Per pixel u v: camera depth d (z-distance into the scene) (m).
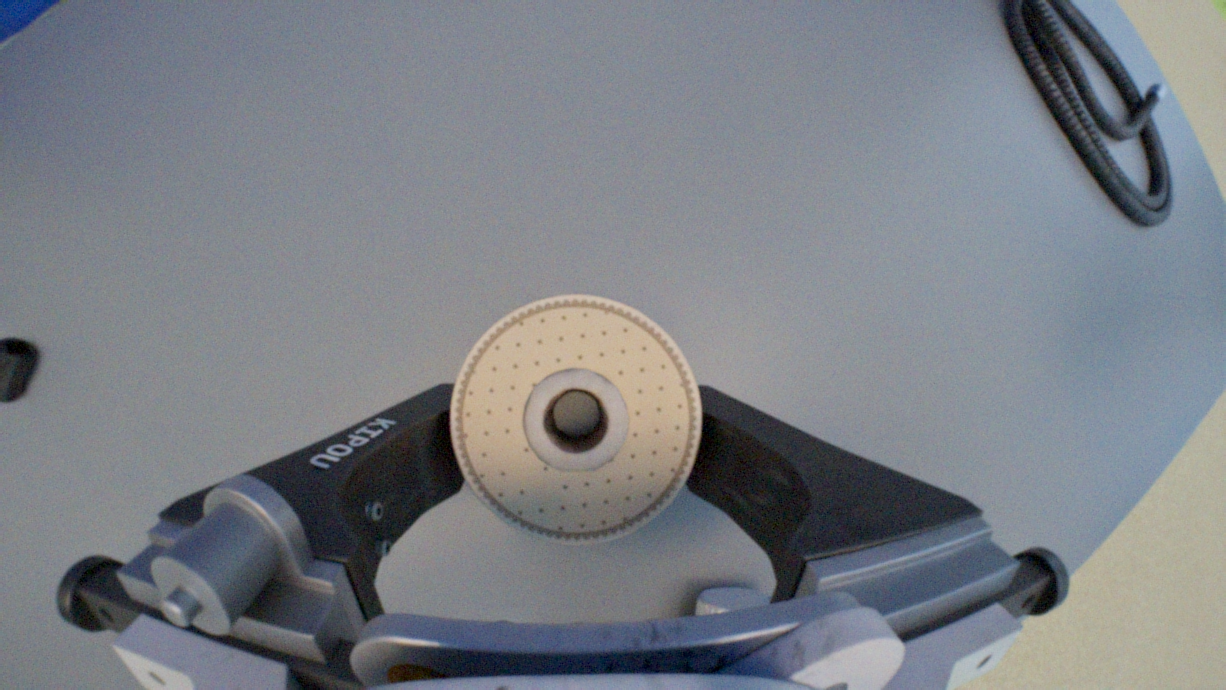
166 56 0.159
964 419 0.156
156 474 0.129
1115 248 0.185
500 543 0.139
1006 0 0.203
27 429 0.121
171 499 0.128
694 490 0.111
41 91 0.150
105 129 0.149
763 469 0.087
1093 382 0.166
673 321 0.153
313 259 0.148
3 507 0.112
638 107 0.164
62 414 0.126
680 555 0.142
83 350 0.132
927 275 0.163
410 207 0.153
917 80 0.182
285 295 0.145
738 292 0.156
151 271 0.141
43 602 0.108
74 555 0.116
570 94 0.163
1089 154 0.184
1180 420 0.172
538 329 0.104
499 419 0.101
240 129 0.154
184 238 0.145
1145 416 0.168
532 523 0.097
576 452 0.102
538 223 0.155
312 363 0.142
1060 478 0.156
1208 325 0.192
